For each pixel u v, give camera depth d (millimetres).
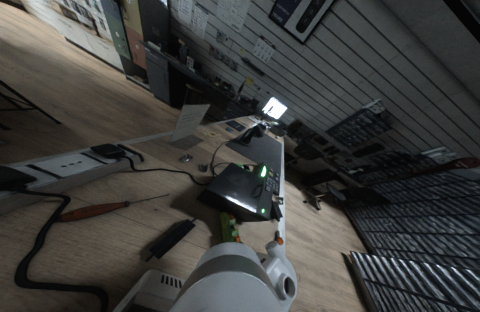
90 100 1217
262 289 59
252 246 271
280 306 57
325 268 1137
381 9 987
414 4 863
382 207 1938
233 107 1605
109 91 1482
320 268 1109
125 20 1315
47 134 803
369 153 1931
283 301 162
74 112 1026
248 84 1732
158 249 169
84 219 175
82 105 1122
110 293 142
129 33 1401
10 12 1680
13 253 131
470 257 1140
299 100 1684
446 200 1516
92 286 139
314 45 1251
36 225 151
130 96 1632
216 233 253
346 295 1036
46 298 123
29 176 146
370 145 1849
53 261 139
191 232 231
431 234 1400
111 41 1819
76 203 183
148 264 174
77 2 1619
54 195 153
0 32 1291
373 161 2036
